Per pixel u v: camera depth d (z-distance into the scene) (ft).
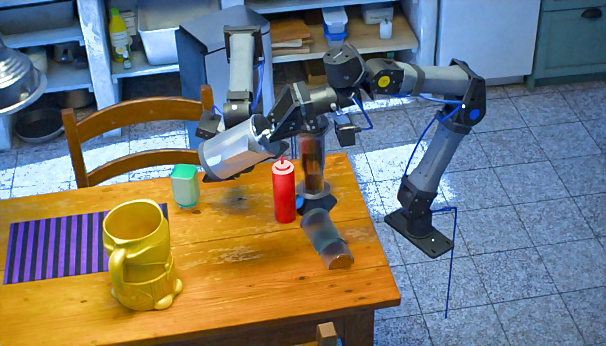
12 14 11.692
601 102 13.211
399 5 13.714
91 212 7.461
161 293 6.477
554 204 11.332
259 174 7.817
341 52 5.853
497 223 11.072
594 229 10.918
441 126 6.603
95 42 11.860
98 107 12.475
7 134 12.605
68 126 8.029
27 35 11.881
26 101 5.962
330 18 12.464
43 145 12.742
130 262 6.200
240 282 6.740
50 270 6.888
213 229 7.243
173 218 7.369
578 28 12.873
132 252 6.177
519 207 11.306
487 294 10.103
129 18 12.415
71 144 8.106
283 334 6.723
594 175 11.788
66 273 6.856
